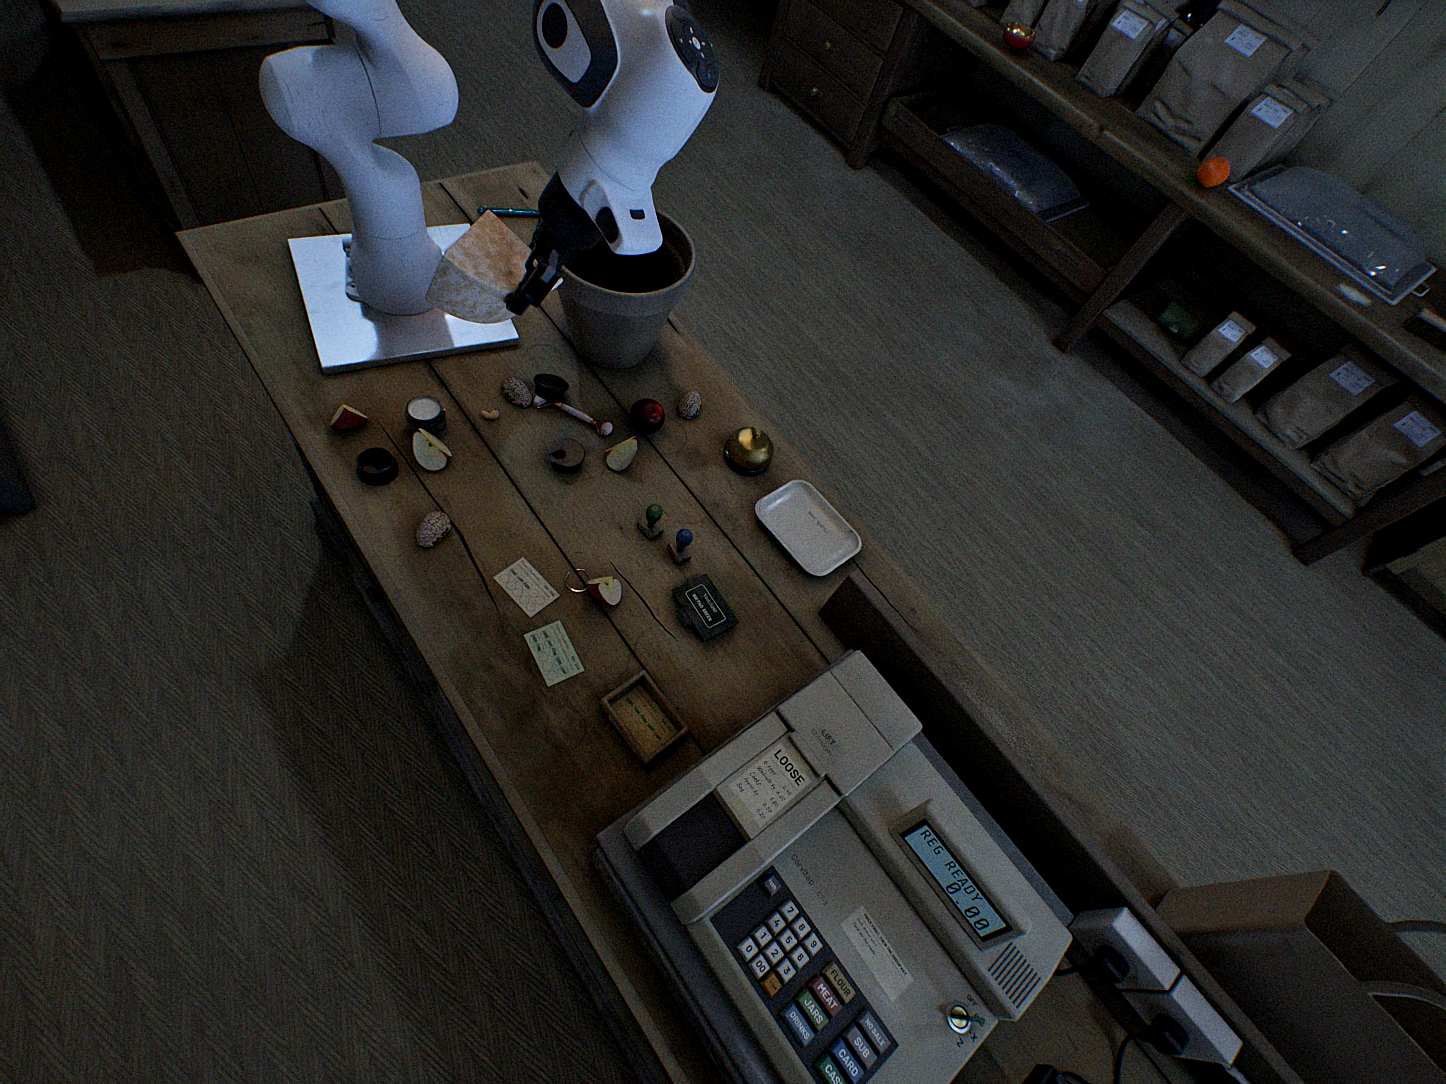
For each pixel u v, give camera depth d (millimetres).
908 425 2702
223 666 1739
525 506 1088
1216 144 2615
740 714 986
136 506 1903
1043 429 2857
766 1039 677
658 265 1249
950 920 728
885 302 3077
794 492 1202
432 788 1695
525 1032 1489
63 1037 1338
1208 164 2474
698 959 727
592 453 1168
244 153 2157
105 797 1549
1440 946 2035
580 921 816
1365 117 2623
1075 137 3413
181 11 1782
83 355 2109
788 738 767
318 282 1213
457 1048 1452
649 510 1058
